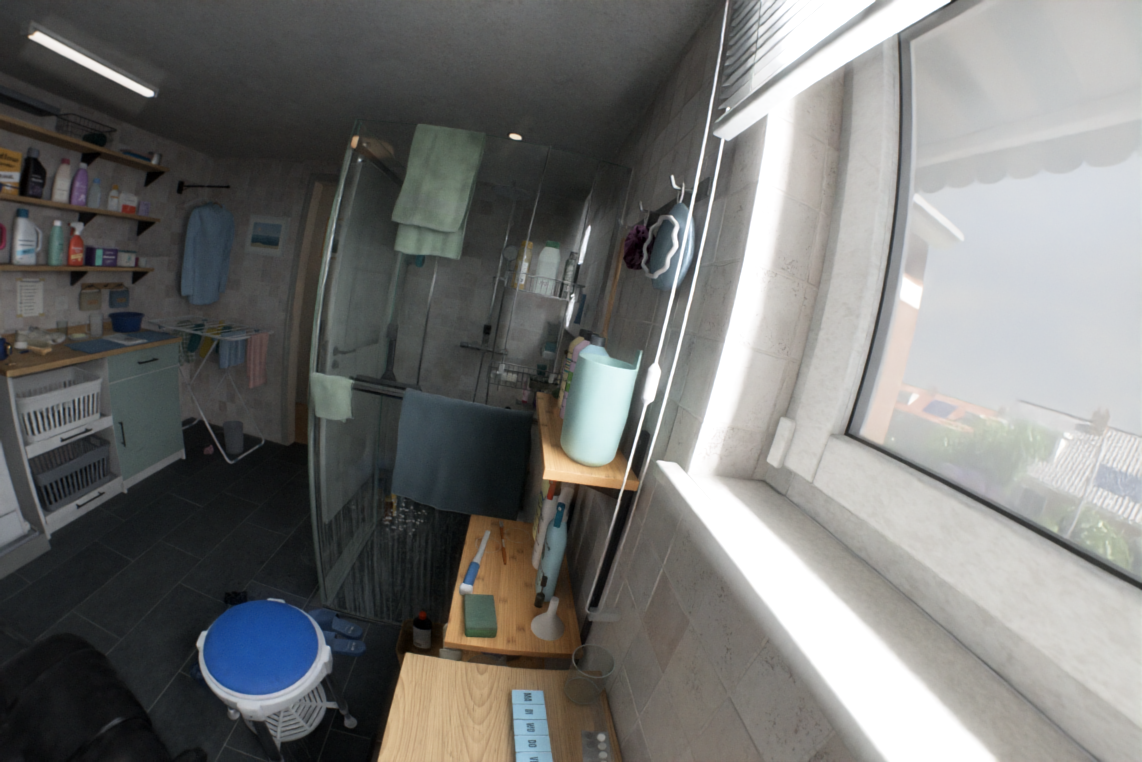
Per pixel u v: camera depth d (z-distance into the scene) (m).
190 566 1.158
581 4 0.667
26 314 0.782
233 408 2.443
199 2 0.471
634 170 1.126
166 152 1.466
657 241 0.614
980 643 0.161
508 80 1.088
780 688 0.228
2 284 0.632
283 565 1.473
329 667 0.788
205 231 1.809
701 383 0.492
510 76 1.060
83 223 0.992
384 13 0.706
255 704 0.553
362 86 1.144
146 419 1.467
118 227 1.281
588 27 0.755
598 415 0.582
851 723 0.133
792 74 0.250
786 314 0.453
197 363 2.302
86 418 1.023
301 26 0.703
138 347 1.328
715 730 0.276
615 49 0.835
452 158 1.034
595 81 1.024
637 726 0.416
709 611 0.356
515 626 0.718
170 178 1.592
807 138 0.404
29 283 0.770
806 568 0.290
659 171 0.846
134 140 1.172
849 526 0.339
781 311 0.451
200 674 0.737
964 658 0.162
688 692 0.341
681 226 0.540
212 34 0.622
